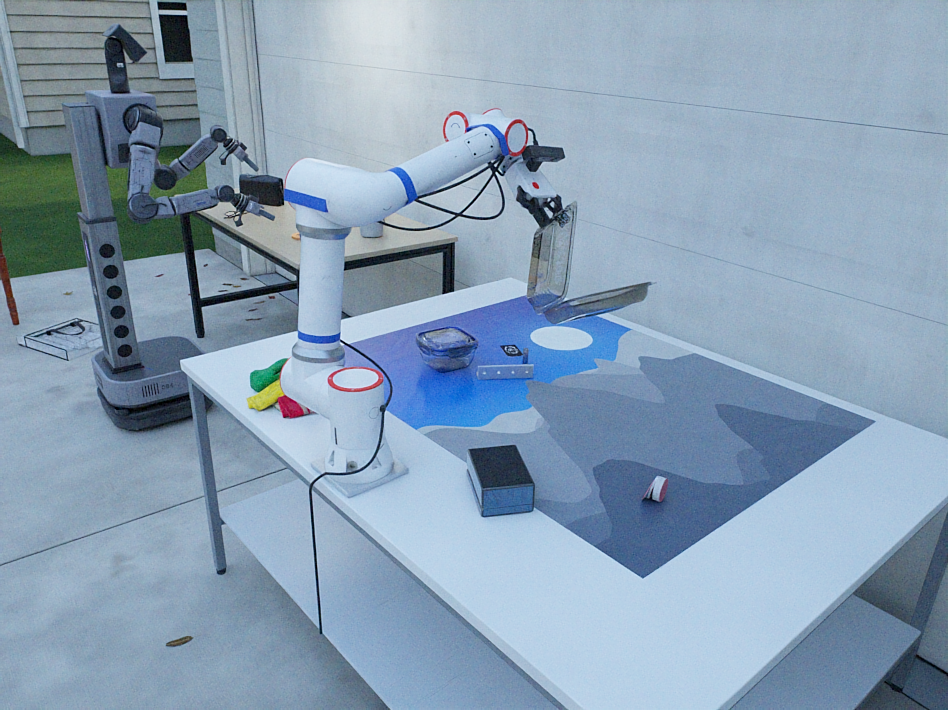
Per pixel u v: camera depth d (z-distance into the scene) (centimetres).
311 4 408.8
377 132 386.1
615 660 118.7
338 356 163.7
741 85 222.7
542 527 149.6
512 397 200.8
